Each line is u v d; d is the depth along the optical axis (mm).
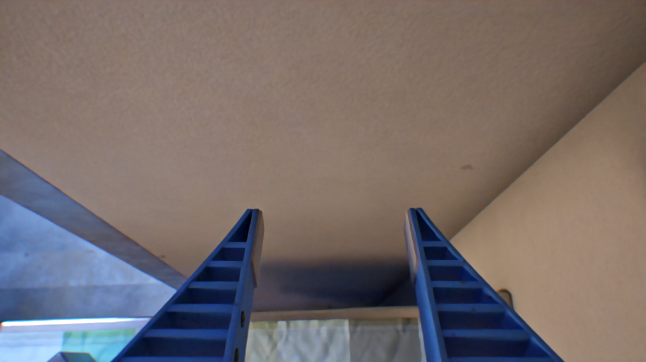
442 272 146
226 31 204
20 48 209
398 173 365
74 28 198
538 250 354
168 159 324
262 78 238
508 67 237
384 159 339
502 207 417
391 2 191
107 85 238
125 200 398
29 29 198
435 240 157
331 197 411
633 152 247
